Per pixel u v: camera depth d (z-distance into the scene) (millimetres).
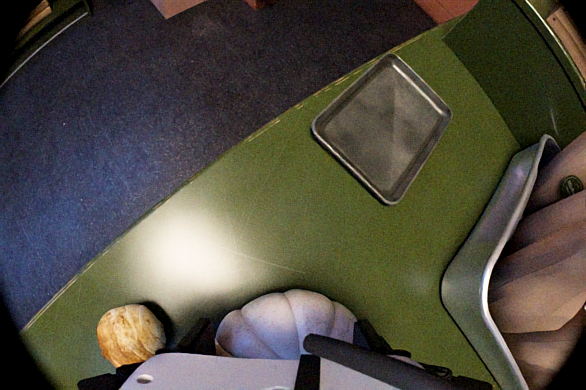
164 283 191
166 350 105
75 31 1099
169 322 184
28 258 817
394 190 245
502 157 303
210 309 194
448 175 271
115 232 973
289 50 1343
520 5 196
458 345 231
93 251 929
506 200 253
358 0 1575
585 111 196
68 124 1003
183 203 208
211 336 140
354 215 237
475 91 318
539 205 252
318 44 1394
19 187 868
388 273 232
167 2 1132
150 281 188
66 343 152
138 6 1222
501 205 251
